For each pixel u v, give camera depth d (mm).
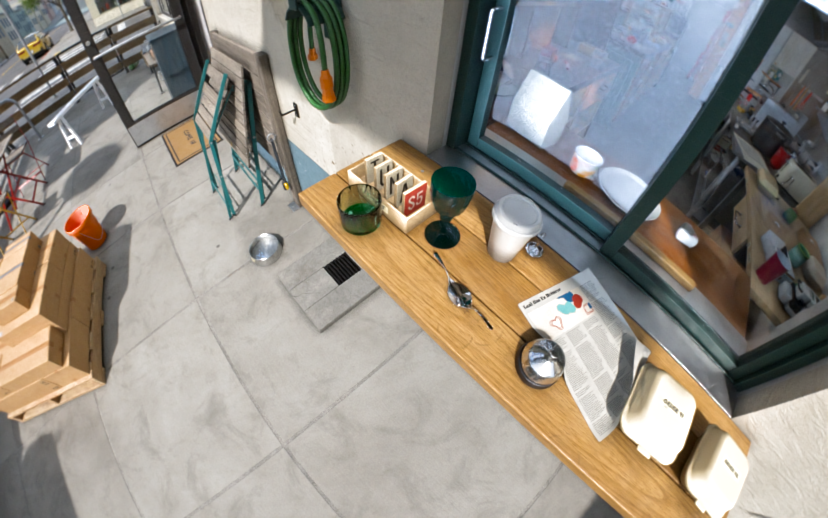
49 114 2837
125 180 2062
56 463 888
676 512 345
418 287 579
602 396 475
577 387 484
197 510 972
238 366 1369
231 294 1575
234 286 1603
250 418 1243
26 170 2232
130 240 1727
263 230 1822
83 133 2574
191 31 2009
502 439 1265
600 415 456
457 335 532
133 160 2210
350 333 1510
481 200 710
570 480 1151
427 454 1223
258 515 1011
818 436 252
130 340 1361
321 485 1119
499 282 594
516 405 468
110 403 1153
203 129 1456
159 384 1262
